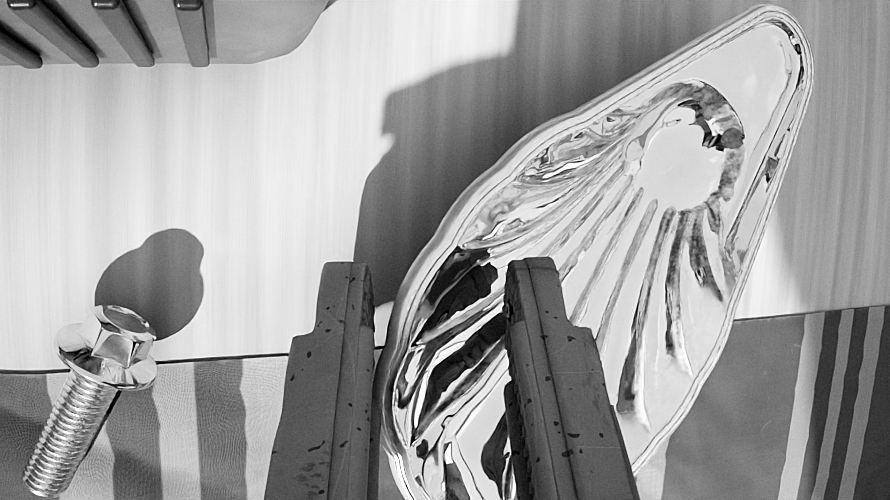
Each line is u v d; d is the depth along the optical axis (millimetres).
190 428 152
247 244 154
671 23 198
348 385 111
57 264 136
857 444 270
